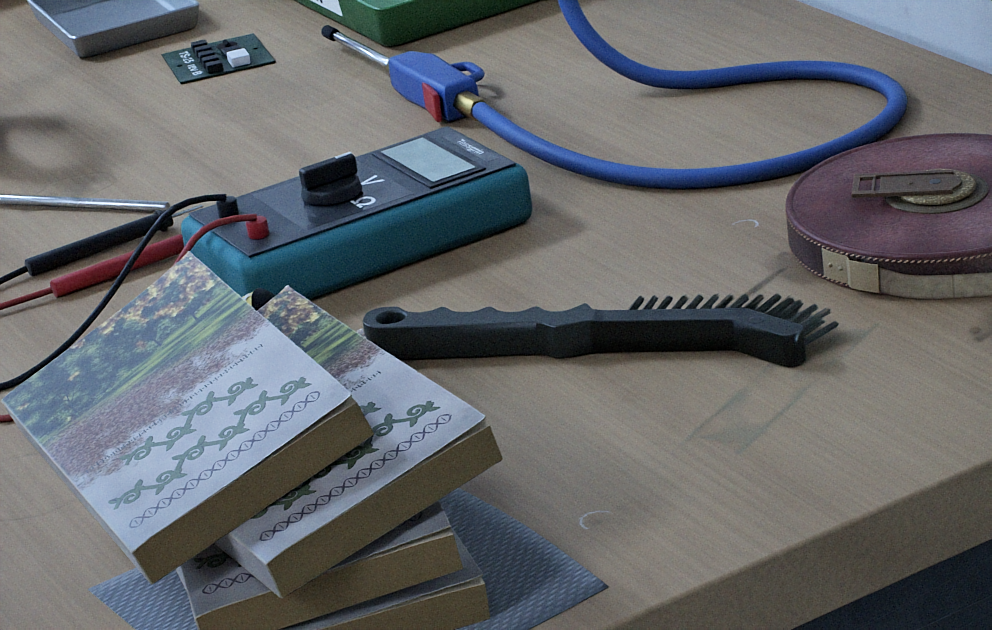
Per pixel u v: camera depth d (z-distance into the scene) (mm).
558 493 1169
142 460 1088
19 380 1333
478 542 1139
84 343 1184
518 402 1250
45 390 1168
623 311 1281
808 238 1322
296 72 1683
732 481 1159
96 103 1679
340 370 1128
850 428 1188
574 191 1461
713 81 1564
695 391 1237
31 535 1195
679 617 1087
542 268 1378
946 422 1182
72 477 1102
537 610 1085
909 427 1182
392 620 1069
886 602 1199
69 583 1153
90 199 1521
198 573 1073
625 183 1454
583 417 1228
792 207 1352
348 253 1375
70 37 1746
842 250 1303
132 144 1608
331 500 1050
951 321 1267
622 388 1249
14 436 1284
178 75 1700
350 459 1069
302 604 1056
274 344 1112
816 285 1320
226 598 1052
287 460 1056
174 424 1099
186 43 1758
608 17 1700
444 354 1297
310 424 1056
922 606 1212
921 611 1213
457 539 1099
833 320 1284
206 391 1108
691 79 1564
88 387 1154
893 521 1130
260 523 1052
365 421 1067
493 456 1069
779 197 1419
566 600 1089
